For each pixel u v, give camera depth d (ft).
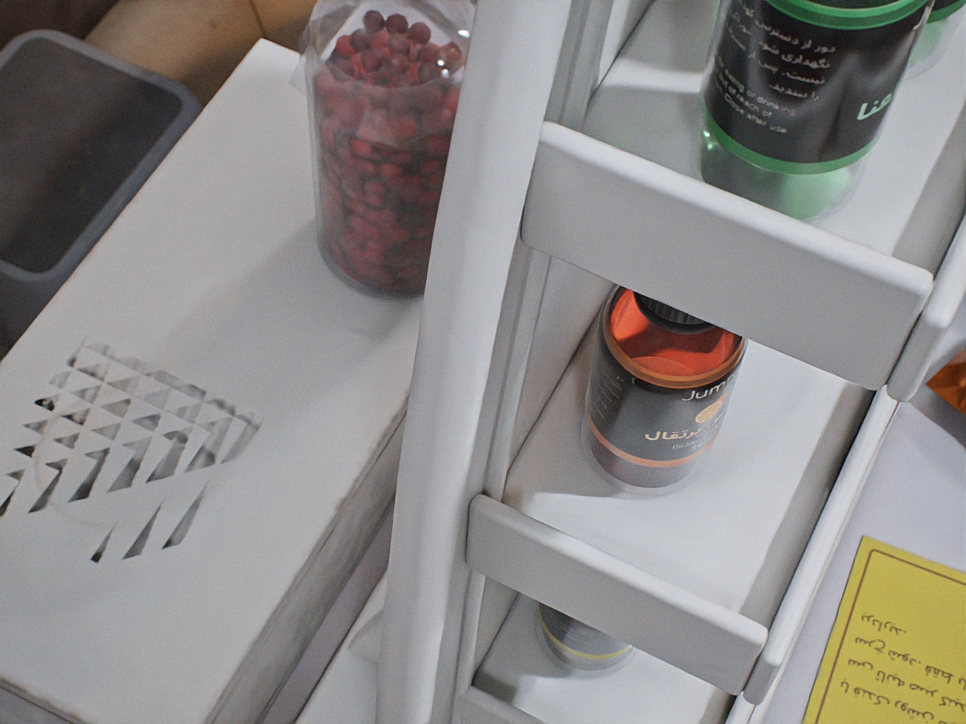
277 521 1.868
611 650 1.524
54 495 1.878
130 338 1.993
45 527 1.856
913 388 0.931
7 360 1.971
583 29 0.920
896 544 2.120
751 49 0.856
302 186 2.125
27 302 5.301
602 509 1.273
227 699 1.789
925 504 2.152
